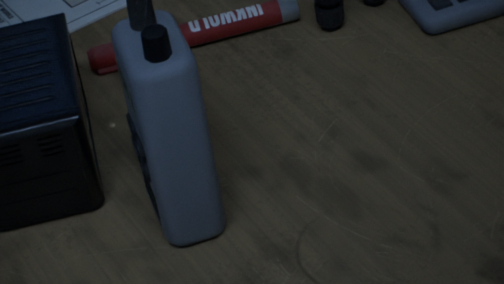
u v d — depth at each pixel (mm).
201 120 606
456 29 776
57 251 661
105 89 772
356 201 663
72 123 643
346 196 667
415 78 741
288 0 796
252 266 635
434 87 732
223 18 789
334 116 722
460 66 745
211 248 649
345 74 753
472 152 682
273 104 739
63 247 663
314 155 697
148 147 609
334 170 685
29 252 663
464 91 726
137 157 715
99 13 837
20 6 858
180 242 646
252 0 831
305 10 813
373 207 658
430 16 769
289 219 659
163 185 621
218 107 743
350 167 685
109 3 846
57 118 643
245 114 734
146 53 585
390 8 803
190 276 634
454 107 715
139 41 601
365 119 717
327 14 778
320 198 669
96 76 784
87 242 664
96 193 675
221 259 641
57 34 703
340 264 628
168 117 596
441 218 645
